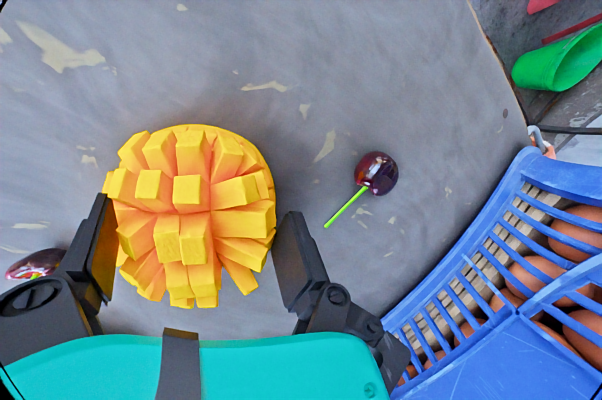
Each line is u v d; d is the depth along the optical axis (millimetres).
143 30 88
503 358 118
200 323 187
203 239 89
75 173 109
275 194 146
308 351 59
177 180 87
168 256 86
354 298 206
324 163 143
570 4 851
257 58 110
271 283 178
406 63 123
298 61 114
